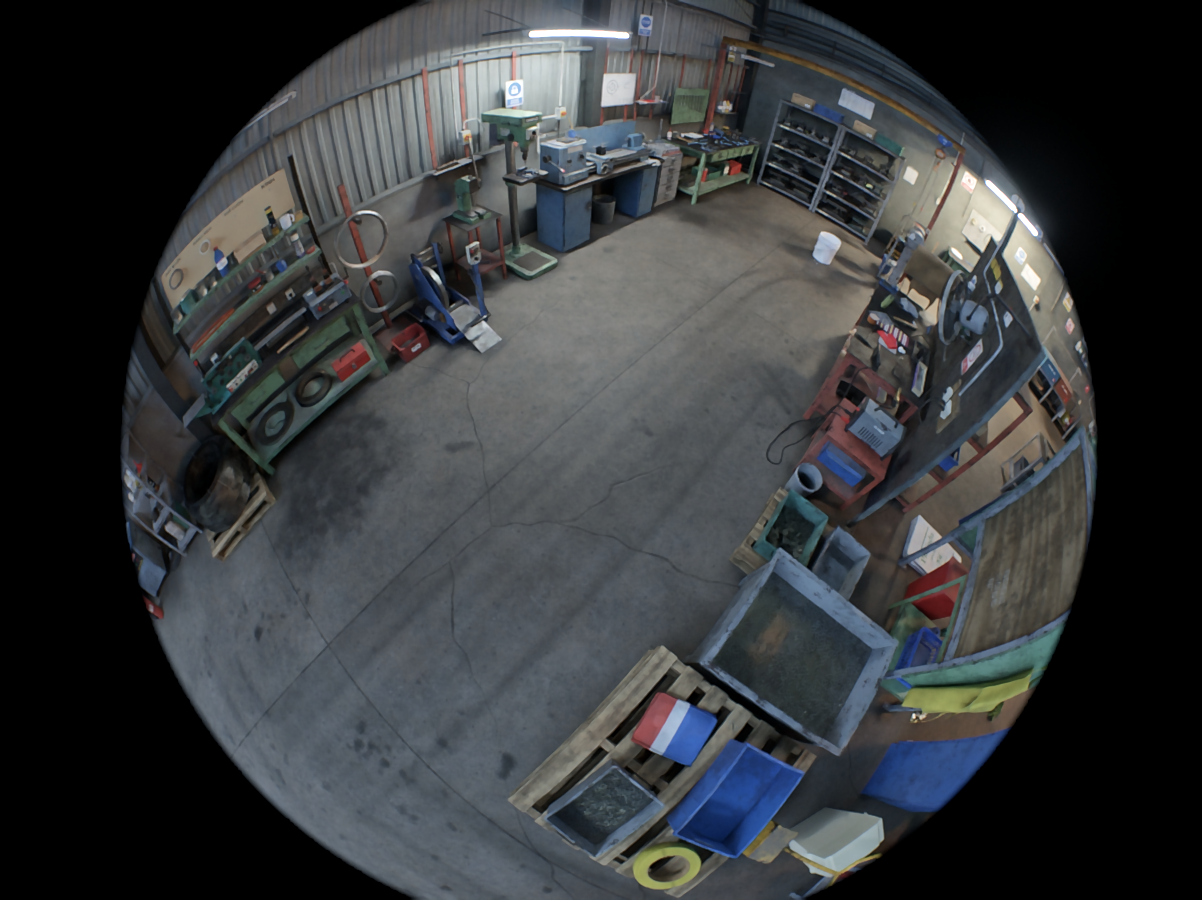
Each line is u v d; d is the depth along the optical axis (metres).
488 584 2.210
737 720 1.559
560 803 1.239
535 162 3.385
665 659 1.711
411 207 2.729
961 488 2.801
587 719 1.819
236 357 1.764
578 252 3.927
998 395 1.228
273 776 1.196
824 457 2.592
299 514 2.272
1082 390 2.894
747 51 3.968
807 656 1.767
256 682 1.589
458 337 3.135
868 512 2.312
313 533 2.221
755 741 1.499
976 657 1.018
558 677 1.974
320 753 1.467
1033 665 0.664
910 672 1.441
